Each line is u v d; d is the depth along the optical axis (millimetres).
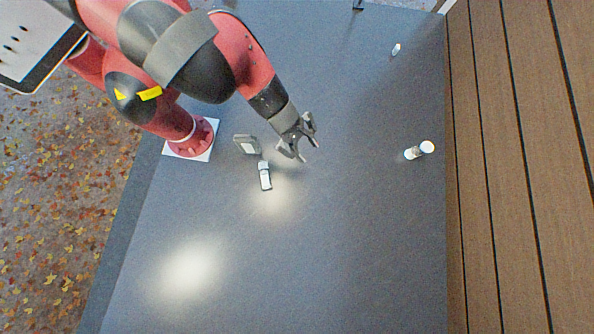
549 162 504
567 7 511
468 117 758
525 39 598
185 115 542
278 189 648
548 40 541
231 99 723
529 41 587
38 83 264
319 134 696
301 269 592
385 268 597
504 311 556
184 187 645
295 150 411
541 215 505
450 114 849
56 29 259
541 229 501
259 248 604
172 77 167
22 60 243
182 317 558
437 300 579
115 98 327
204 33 161
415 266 599
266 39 788
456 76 845
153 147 1479
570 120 476
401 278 591
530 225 524
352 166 670
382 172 667
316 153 679
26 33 237
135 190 1402
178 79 173
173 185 646
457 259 722
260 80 278
